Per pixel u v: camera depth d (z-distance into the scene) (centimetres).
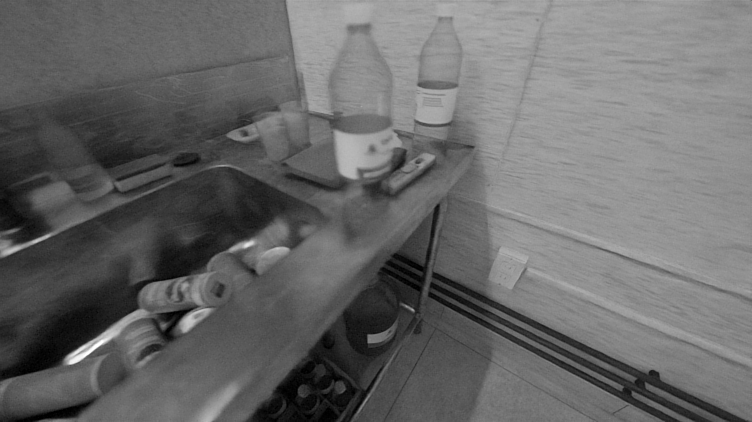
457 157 54.8
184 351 24.8
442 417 82.7
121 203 46.2
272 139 68.0
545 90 50.1
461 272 88.4
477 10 50.2
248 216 65.0
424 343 102.5
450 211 78.4
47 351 43.3
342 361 97.8
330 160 54.5
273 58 76.4
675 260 50.6
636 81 41.9
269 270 33.0
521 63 50.3
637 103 43.2
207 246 62.6
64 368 38.5
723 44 34.6
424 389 89.5
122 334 44.2
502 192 65.7
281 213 53.1
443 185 48.5
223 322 27.3
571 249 62.3
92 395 37.2
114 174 48.5
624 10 38.8
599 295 63.7
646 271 54.7
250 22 70.0
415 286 102.1
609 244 55.8
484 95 57.2
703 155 41.2
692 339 54.2
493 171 64.4
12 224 39.6
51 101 44.3
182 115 62.4
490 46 51.9
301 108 87.3
